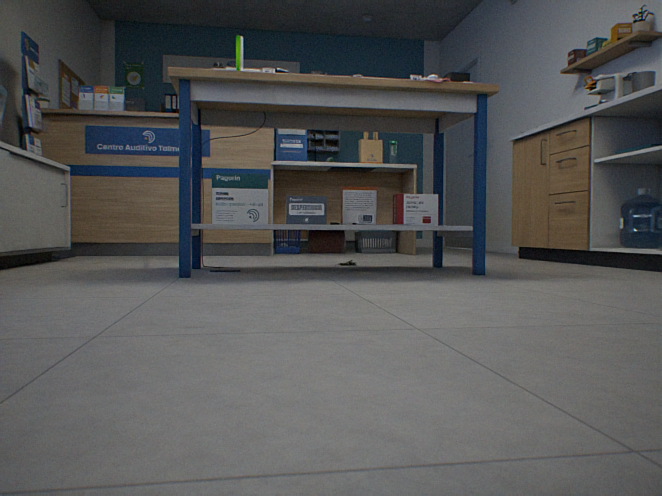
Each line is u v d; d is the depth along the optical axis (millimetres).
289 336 980
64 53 5000
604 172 3142
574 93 4075
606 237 3154
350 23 6300
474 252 2423
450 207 6644
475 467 437
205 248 4218
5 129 3774
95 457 452
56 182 3282
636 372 739
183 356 819
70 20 5169
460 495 390
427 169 6887
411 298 1555
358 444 483
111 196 4075
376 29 6482
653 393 642
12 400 603
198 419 545
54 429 516
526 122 4771
